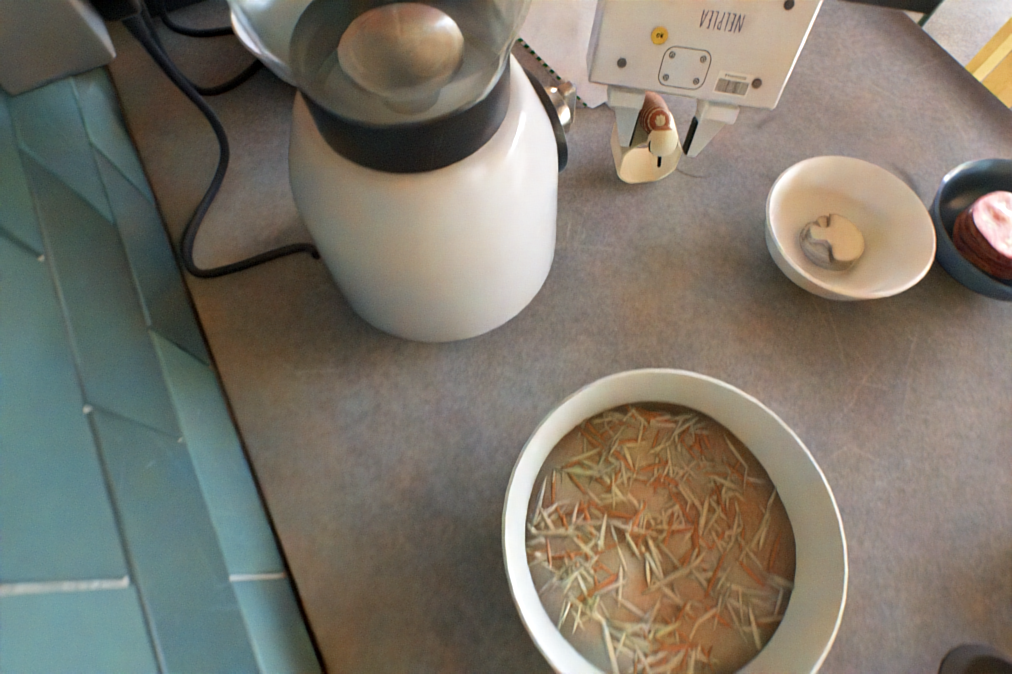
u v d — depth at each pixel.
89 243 0.298
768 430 0.316
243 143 0.463
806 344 0.403
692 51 0.351
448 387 0.389
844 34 0.515
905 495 0.365
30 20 0.268
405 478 0.366
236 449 0.359
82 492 0.200
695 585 0.305
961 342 0.405
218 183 0.440
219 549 0.275
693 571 0.306
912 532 0.357
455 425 0.379
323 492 0.362
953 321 0.411
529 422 0.380
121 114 0.465
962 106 0.485
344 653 0.329
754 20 0.338
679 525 0.315
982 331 0.408
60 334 0.233
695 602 0.301
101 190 0.348
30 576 0.162
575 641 0.291
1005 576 0.348
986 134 0.474
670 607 0.300
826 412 0.385
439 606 0.339
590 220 0.439
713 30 0.343
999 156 0.466
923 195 0.451
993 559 0.351
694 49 0.350
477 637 0.333
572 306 0.412
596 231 0.436
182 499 0.263
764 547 0.314
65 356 0.229
